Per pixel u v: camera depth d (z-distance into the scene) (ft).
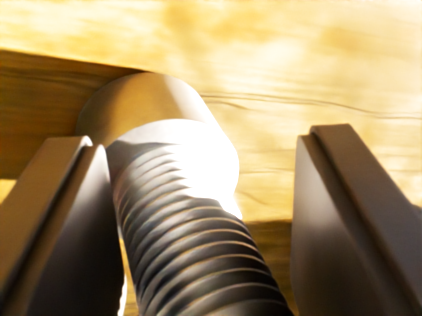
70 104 0.306
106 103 0.287
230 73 0.332
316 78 0.360
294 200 0.233
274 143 0.385
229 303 0.184
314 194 0.188
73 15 0.275
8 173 0.320
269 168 0.400
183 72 0.319
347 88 0.377
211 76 0.328
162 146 0.265
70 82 0.297
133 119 0.262
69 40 0.282
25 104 0.296
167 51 0.306
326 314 0.181
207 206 0.232
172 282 0.194
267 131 0.375
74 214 0.166
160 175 0.244
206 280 0.188
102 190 0.211
